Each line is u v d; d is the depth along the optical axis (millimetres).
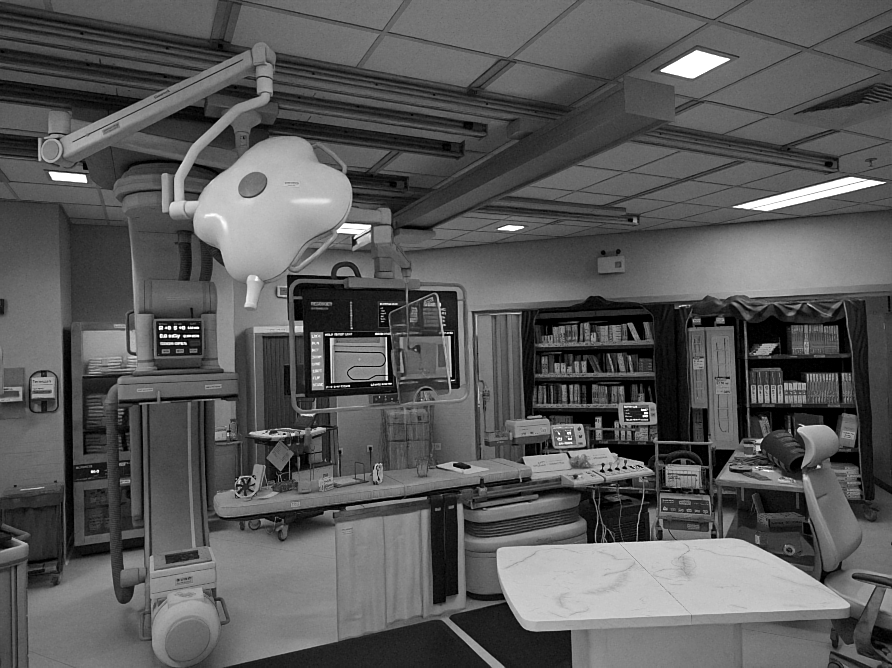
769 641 3450
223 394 3417
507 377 7667
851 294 6420
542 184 4922
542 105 3274
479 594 4117
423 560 3773
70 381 5675
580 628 2119
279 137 2274
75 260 5873
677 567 2585
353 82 2817
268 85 2188
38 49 2439
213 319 3528
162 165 3290
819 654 3293
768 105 3400
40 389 4931
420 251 7966
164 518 4070
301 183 2091
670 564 2622
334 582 4514
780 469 3932
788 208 6087
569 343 6579
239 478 3593
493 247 7646
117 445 4193
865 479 5631
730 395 6119
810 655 3285
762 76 3023
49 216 5083
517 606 2241
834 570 3028
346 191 2139
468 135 3464
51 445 5042
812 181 5068
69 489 5460
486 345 7727
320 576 4643
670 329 6210
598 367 6517
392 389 4938
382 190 4585
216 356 3540
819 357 5805
